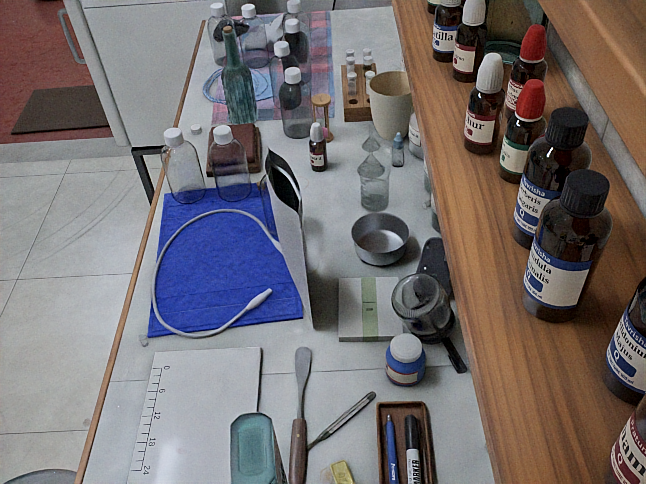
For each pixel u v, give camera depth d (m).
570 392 0.405
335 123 1.235
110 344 1.952
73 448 1.707
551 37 0.719
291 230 0.759
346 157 1.154
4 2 3.921
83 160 2.662
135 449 0.754
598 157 0.574
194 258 0.985
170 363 0.840
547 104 0.640
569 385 0.409
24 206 2.467
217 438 0.757
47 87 3.126
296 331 0.875
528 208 0.471
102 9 1.639
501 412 0.398
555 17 0.236
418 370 0.779
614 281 0.468
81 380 1.863
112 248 2.262
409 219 1.023
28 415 1.790
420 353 0.772
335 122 1.237
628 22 0.199
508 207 0.534
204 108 1.305
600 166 0.564
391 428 0.746
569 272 0.404
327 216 1.042
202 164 1.167
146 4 1.632
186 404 0.793
